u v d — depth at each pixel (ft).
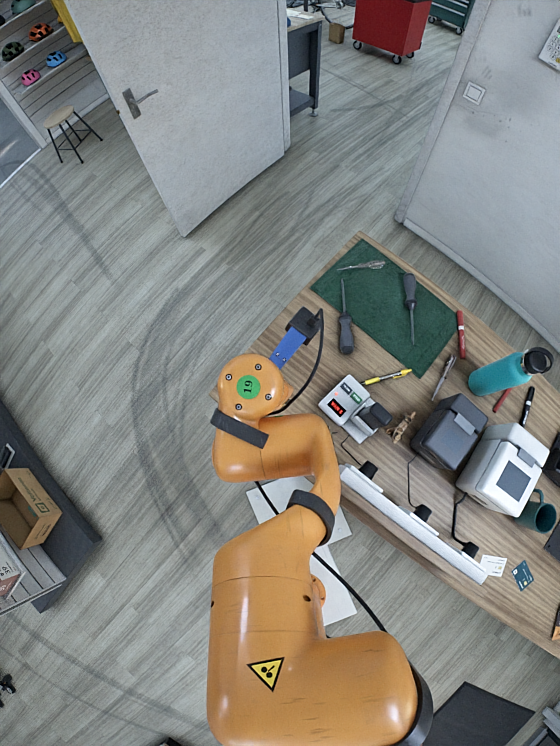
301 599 0.655
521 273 5.148
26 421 5.560
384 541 5.057
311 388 2.576
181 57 3.175
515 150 3.390
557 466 2.234
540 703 3.926
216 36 3.229
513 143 3.323
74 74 6.467
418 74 8.173
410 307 2.631
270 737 0.377
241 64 3.985
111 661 4.433
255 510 5.174
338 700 0.420
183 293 6.123
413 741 0.362
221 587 0.670
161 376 5.749
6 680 4.021
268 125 5.729
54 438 5.484
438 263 6.238
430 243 6.337
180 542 5.075
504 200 4.233
